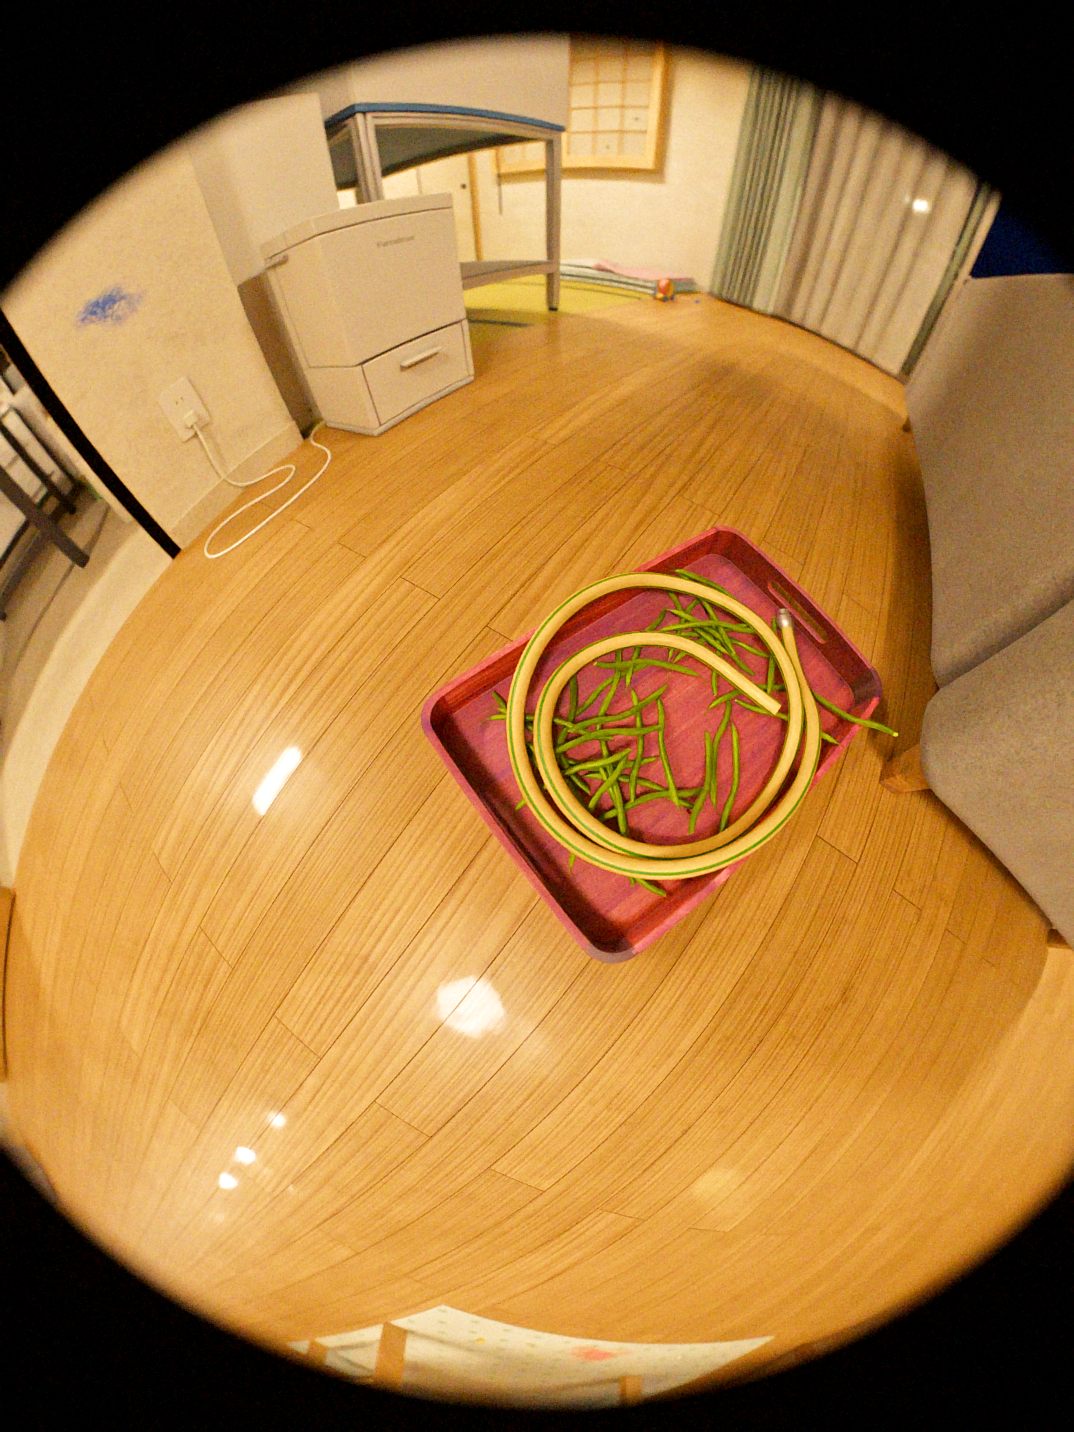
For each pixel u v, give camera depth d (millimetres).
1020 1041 204
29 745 404
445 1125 272
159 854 360
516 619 468
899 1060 263
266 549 527
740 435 634
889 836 374
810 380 835
